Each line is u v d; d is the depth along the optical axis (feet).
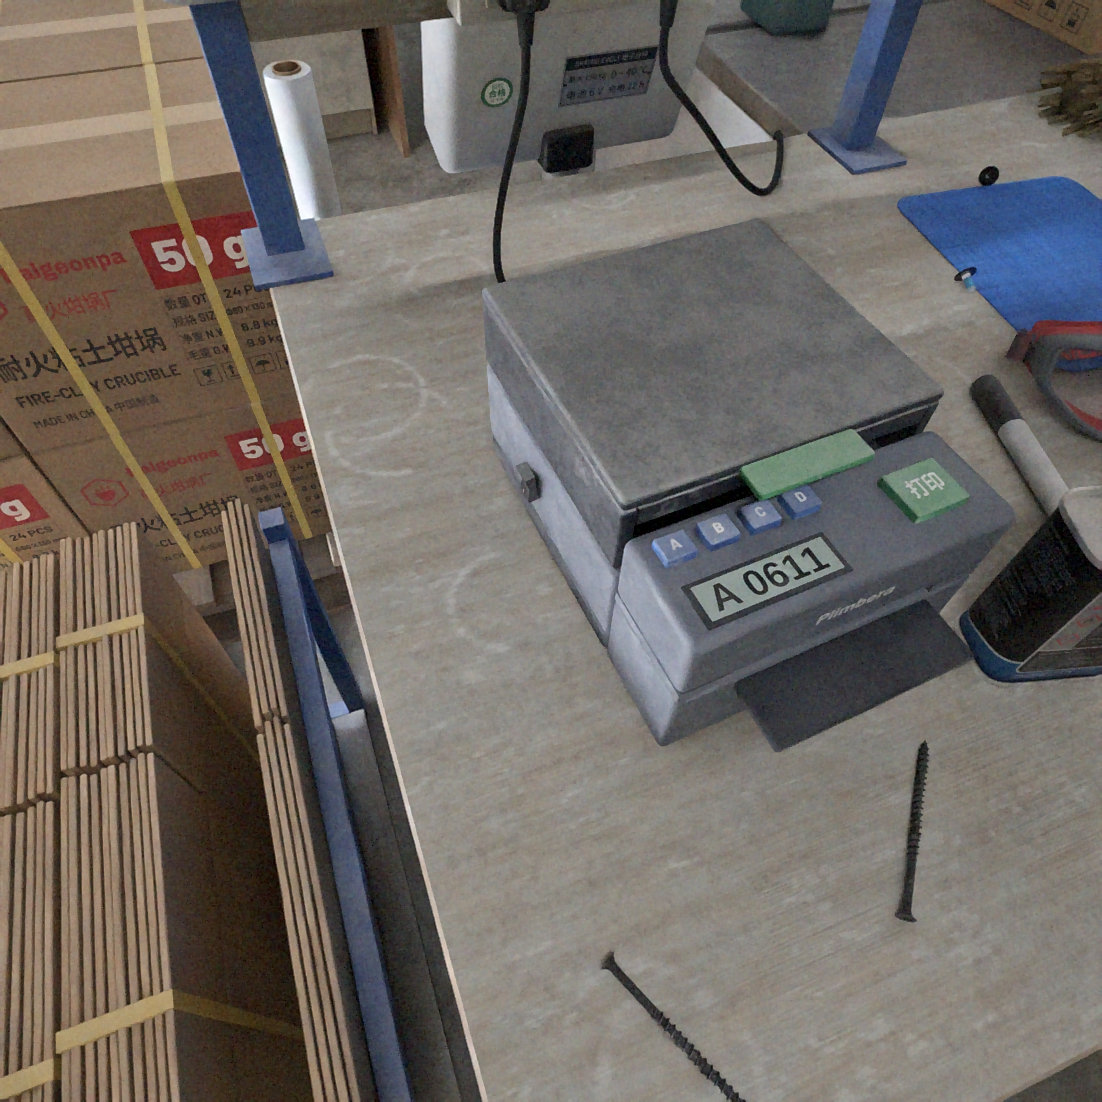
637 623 1.112
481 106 2.199
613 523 1.065
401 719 1.258
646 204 2.192
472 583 1.418
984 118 2.550
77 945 1.670
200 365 3.070
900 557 1.049
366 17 1.654
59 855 1.804
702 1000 1.032
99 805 1.862
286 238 1.956
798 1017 1.023
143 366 2.985
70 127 2.703
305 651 2.444
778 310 1.256
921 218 2.170
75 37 3.140
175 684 2.267
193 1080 1.600
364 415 1.668
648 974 1.049
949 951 1.074
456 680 1.301
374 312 1.877
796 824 1.172
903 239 2.117
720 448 1.070
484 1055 0.990
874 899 1.112
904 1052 1.002
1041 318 1.913
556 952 1.062
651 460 1.054
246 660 2.090
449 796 1.185
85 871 1.765
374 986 1.902
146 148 2.632
